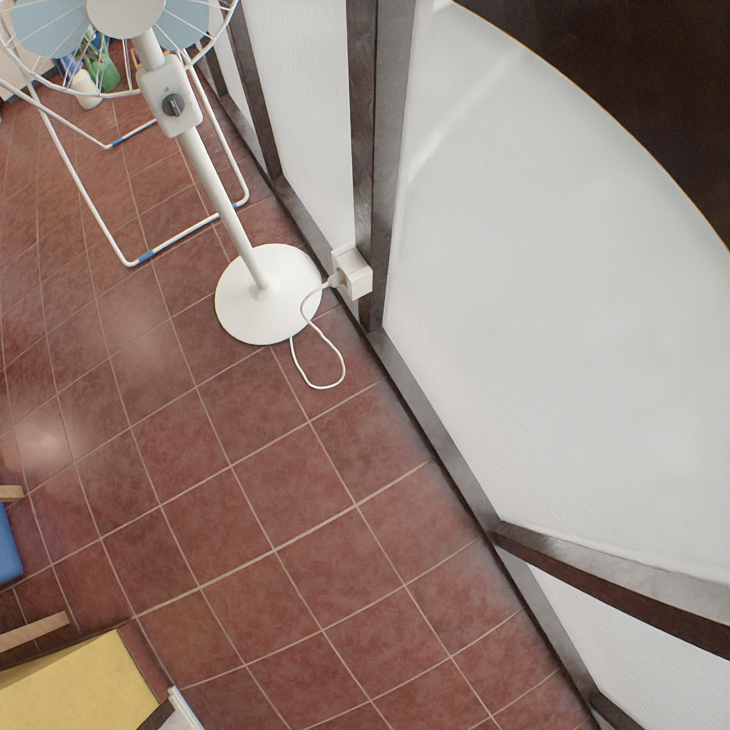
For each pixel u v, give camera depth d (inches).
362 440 37.75
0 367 39.25
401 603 32.93
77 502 34.68
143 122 52.93
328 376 39.65
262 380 39.42
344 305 41.63
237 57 27.92
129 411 38.09
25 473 35.20
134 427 37.56
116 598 31.70
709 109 3.50
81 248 44.80
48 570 31.86
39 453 36.08
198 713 28.16
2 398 37.95
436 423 36.56
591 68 4.93
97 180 48.88
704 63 3.12
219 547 34.19
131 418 37.86
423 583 33.54
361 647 31.47
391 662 30.98
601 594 15.59
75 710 17.26
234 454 37.07
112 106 55.38
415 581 33.61
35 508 34.02
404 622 32.32
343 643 31.57
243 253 32.99
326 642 31.57
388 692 29.95
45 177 50.06
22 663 25.23
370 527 35.26
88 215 46.64
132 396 38.61
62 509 34.29
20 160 52.41
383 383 39.49
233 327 40.47
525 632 31.70
